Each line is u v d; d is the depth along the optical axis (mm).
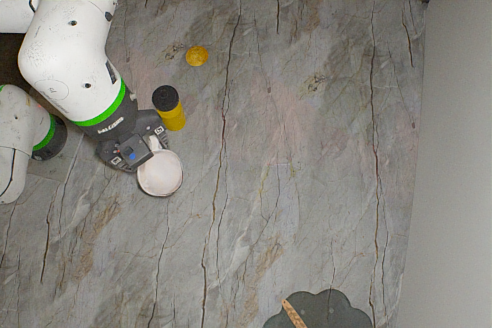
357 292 985
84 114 484
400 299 977
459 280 722
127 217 1023
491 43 796
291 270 997
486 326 598
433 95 1083
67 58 410
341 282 992
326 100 1156
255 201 1052
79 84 440
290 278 991
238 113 1131
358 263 1009
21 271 962
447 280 768
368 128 1133
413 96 1175
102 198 1036
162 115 997
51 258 978
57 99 448
